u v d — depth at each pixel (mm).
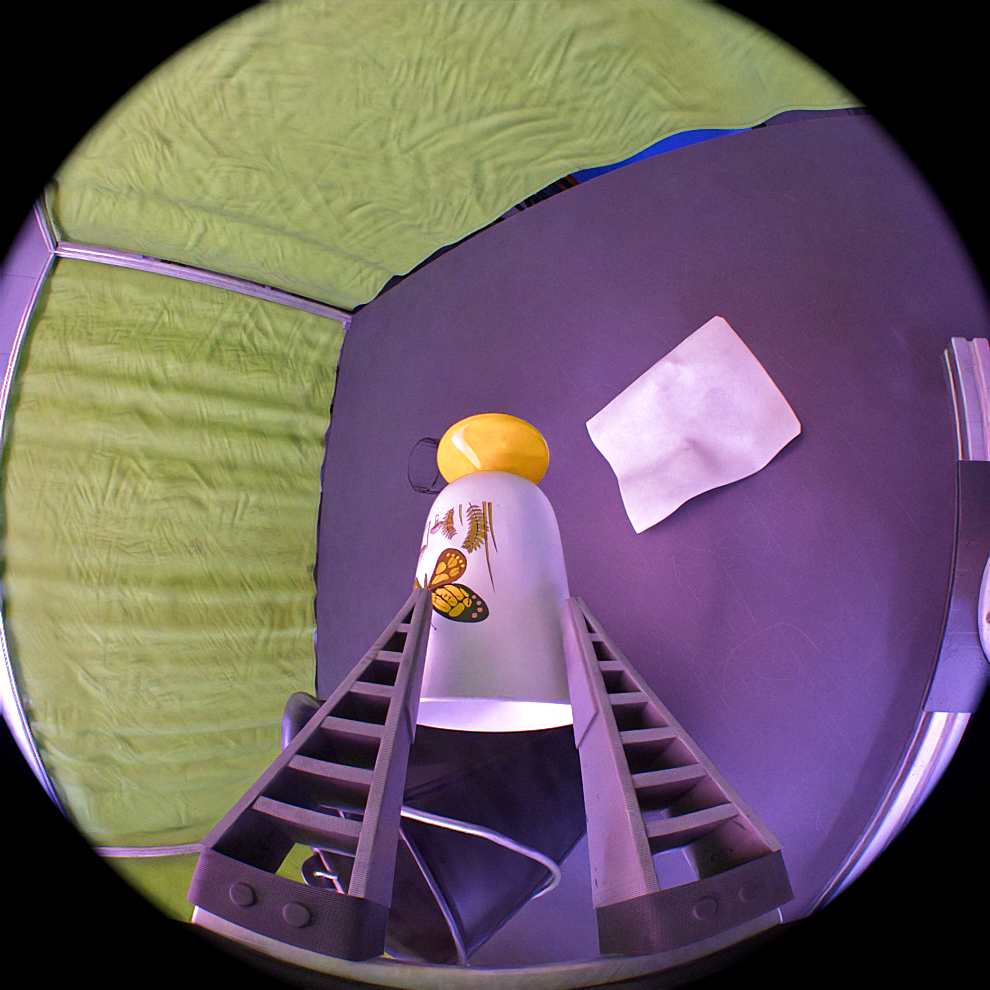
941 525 158
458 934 123
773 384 277
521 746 287
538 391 473
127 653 577
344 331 964
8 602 352
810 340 250
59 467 476
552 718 142
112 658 544
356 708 79
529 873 197
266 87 252
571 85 282
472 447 191
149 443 643
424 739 253
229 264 672
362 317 897
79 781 380
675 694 312
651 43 196
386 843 51
